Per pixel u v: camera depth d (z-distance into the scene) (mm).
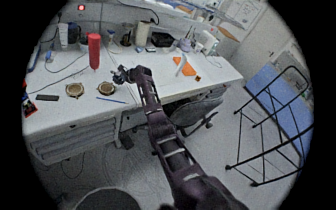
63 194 814
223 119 2226
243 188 1546
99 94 600
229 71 1399
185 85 899
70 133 581
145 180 1211
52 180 905
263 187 1669
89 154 1155
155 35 1026
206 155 1648
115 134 901
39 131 413
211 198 179
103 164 1154
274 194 1660
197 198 187
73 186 954
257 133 2389
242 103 2844
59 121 458
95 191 819
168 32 1209
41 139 508
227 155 1778
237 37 3589
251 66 3527
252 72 3551
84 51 723
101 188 845
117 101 608
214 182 220
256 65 3414
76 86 557
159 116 447
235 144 1971
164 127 408
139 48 951
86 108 534
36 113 433
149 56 949
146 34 938
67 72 601
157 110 461
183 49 1219
